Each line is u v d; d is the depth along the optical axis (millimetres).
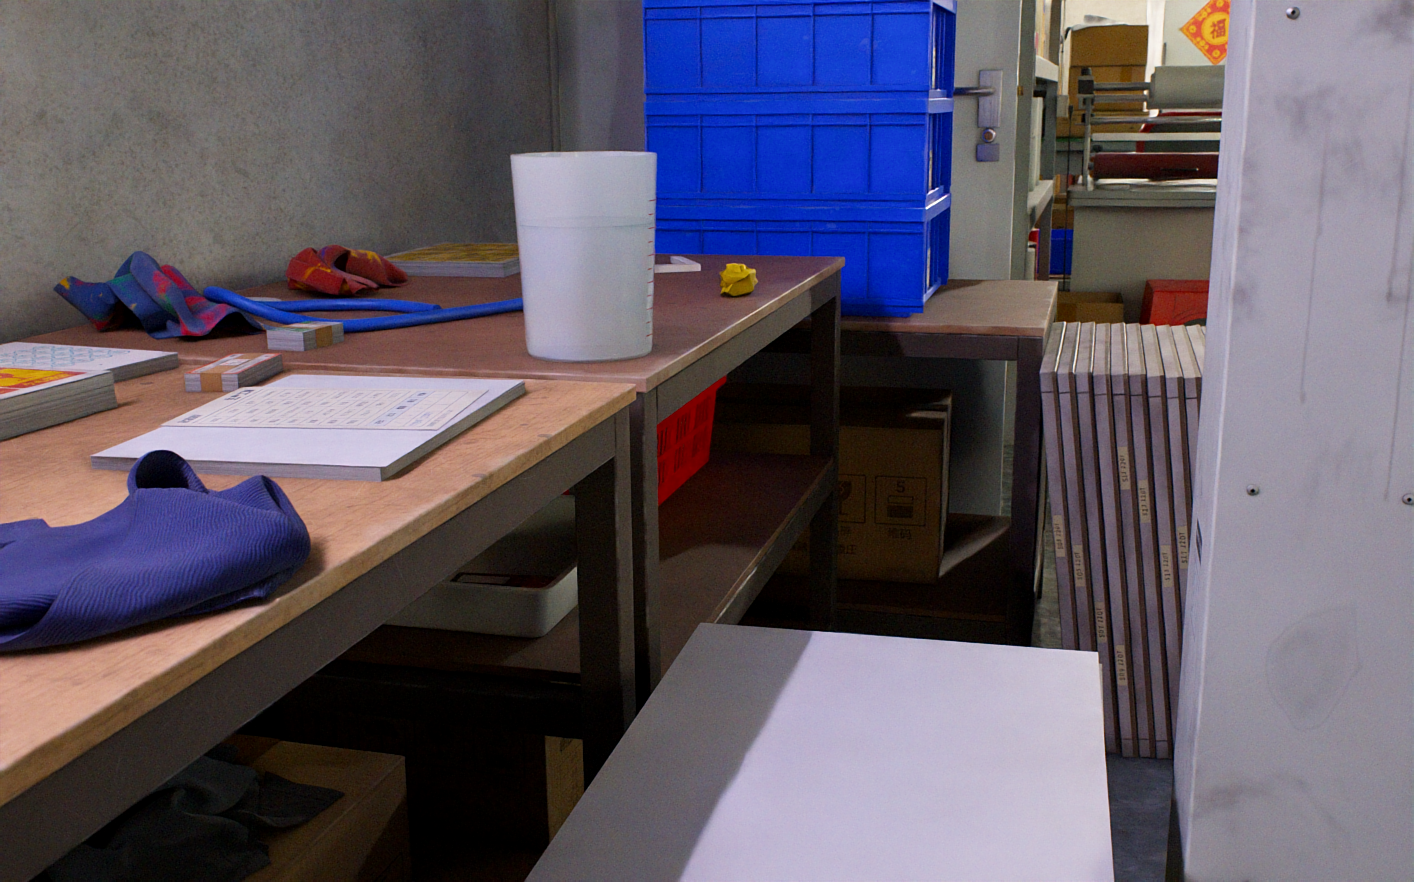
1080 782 1061
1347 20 927
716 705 1203
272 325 1614
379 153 2328
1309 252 966
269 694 724
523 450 1022
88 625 658
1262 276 977
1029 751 1112
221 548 713
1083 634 2197
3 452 1033
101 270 1696
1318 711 1035
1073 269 4487
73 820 587
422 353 1423
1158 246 4405
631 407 1305
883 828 997
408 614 1549
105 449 1039
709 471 2200
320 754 1305
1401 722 1022
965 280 2835
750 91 2339
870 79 2286
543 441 1054
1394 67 926
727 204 2400
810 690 1231
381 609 835
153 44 1765
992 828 996
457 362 1371
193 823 1109
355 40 2235
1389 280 956
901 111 2284
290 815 1189
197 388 1244
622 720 1293
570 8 3017
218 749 1275
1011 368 4173
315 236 2153
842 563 2560
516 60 2842
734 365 1619
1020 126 4010
